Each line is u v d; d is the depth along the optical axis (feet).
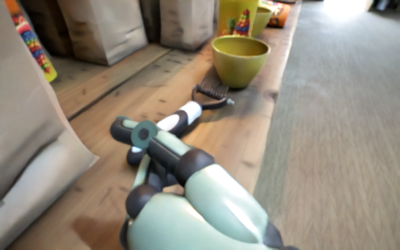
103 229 0.598
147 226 0.239
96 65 1.391
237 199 0.240
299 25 11.948
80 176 0.728
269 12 1.926
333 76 7.100
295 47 9.105
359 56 8.649
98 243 0.569
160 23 1.758
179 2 1.431
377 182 3.825
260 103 1.139
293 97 5.936
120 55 1.450
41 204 0.601
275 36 2.054
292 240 2.978
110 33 1.302
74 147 0.696
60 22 1.370
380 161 4.225
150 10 1.632
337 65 7.832
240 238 0.217
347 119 5.261
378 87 6.645
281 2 3.448
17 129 0.499
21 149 0.523
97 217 0.623
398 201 3.549
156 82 1.254
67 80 1.223
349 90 6.409
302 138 4.639
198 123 0.983
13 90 0.483
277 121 5.061
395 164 4.183
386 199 3.565
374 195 3.612
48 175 0.615
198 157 0.281
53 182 0.625
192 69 1.409
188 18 1.500
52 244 0.563
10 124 0.482
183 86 1.234
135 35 1.516
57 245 0.562
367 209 3.405
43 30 1.381
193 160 0.278
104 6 1.226
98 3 1.187
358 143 4.602
